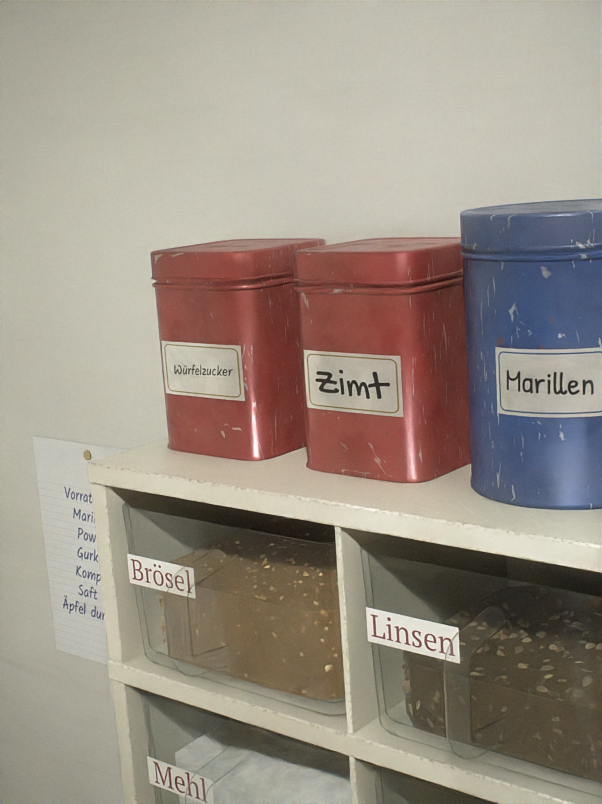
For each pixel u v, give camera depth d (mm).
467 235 649
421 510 654
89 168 1028
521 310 626
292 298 789
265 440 782
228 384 780
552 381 626
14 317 1131
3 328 1145
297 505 697
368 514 666
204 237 961
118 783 1171
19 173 1086
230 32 904
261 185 914
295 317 793
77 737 1199
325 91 861
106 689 1154
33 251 1095
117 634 827
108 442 1082
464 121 796
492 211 658
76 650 1168
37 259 1094
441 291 703
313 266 717
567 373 623
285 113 887
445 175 813
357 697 708
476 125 791
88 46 1000
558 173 762
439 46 797
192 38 928
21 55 1054
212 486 738
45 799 1255
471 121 793
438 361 706
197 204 959
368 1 824
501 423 648
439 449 714
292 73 876
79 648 1165
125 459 809
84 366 1082
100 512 813
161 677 804
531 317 624
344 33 841
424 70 807
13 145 1084
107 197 1021
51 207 1068
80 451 1106
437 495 680
